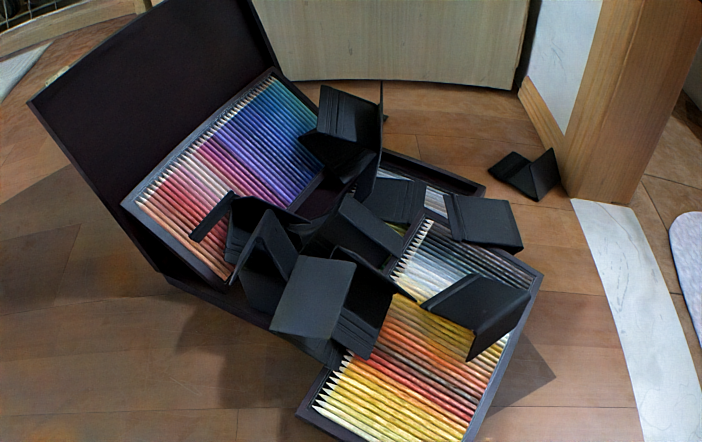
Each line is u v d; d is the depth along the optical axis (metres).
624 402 0.634
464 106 0.892
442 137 0.849
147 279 0.757
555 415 0.634
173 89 0.581
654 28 0.408
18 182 0.911
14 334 0.744
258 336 0.703
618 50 0.476
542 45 0.738
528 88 0.855
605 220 0.753
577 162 0.717
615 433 0.619
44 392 0.698
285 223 0.722
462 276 0.659
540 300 0.700
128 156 0.588
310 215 0.743
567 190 0.782
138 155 0.600
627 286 0.699
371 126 0.694
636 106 0.553
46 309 0.756
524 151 0.831
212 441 0.652
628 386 0.643
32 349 0.729
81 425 0.673
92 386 0.694
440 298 0.631
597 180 0.723
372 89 0.925
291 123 0.714
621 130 0.607
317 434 0.646
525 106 0.884
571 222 0.758
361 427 0.608
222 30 0.579
